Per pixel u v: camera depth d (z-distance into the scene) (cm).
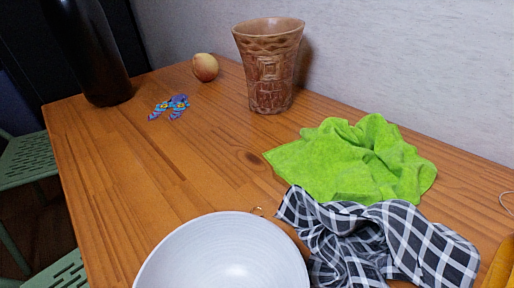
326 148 39.3
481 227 31.6
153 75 80.2
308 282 21.1
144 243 33.6
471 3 34.6
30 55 119.6
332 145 39.1
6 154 106.3
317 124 51.9
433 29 39.1
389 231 24.0
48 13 51.5
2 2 106.8
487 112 38.4
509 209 33.3
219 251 29.0
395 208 26.9
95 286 29.7
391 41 44.6
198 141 50.6
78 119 61.6
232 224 28.2
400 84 46.6
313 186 37.9
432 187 37.1
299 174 40.2
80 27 53.3
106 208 38.8
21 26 113.4
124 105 65.5
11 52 116.0
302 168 41.1
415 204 33.4
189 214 36.7
